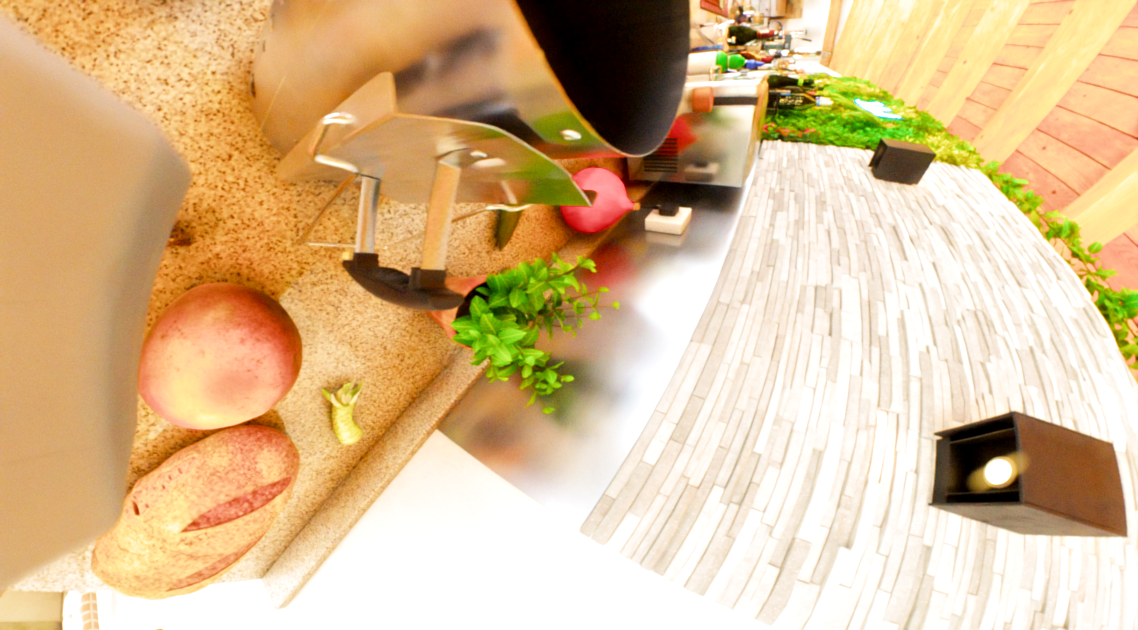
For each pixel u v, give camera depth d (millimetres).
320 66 78
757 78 411
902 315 305
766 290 402
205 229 163
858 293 352
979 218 359
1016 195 364
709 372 338
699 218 599
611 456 319
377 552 290
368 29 57
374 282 176
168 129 112
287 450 235
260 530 195
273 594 238
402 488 352
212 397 135
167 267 148
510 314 346
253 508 186
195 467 161
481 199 197
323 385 302
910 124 709
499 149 107
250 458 196
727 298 412
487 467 344
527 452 347
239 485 179
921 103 1097
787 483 229
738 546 205
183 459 161
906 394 242
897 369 259
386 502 340
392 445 385
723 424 296
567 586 232
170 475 146
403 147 109
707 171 584
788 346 332
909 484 181
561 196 154
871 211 460
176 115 111
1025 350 198
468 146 106
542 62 58
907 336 281
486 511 310
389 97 56
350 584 260
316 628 215
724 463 268
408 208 315
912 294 318
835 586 149
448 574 260
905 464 197
